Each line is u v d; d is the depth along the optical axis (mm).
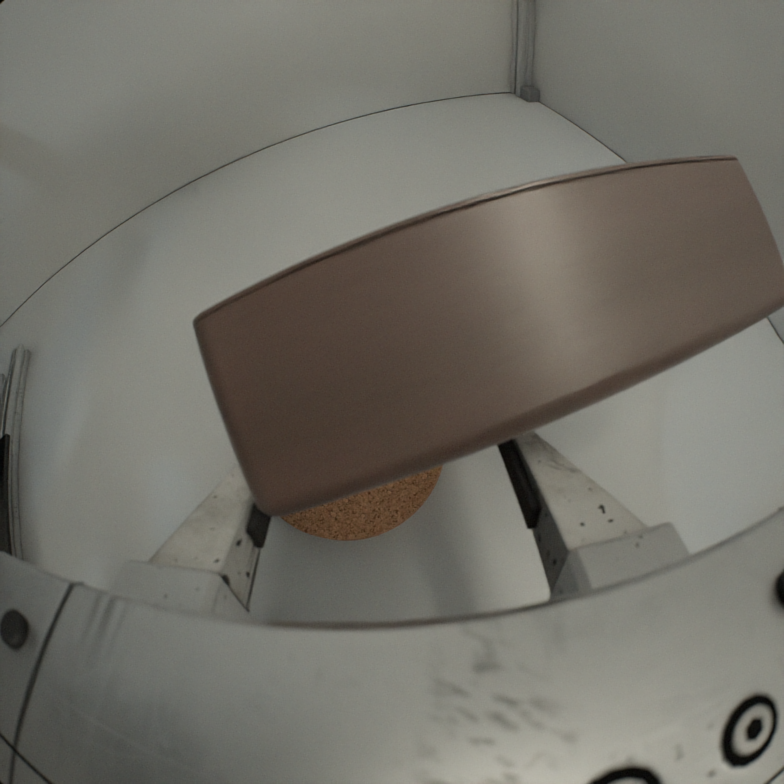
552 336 60
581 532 58
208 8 169
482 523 171
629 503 165
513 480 82
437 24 261
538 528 71
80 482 200
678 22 111
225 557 59
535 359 61
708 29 90
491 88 355
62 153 212
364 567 168
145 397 221
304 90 298
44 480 203
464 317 61
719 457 165
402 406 63
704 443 170
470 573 162
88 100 184
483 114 333
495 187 270
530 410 61
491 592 157
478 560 164
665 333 58
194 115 270
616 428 182
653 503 162
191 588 50
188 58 210
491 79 342
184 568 55
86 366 243
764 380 178
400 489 172
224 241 276
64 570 172
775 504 143
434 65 312
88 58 143
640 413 183
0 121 121
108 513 189
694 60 129
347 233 260
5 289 280
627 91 223
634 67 194
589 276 59
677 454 170
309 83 292
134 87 205
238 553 64
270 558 173
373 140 320
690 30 107
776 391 173
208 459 198
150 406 218
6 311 304
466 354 62
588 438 182
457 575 162
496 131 313
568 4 194
